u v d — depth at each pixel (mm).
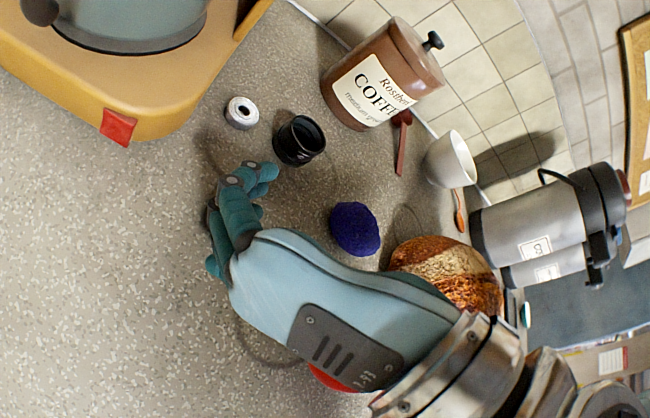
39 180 122
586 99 411
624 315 724
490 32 373
